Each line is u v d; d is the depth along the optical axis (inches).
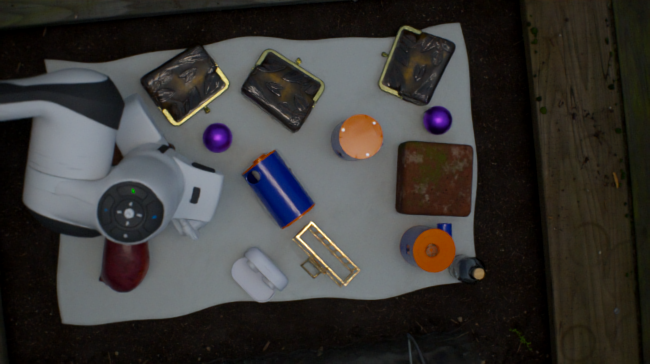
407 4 49.73
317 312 49.04
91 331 47.79
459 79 49.85
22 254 47.56
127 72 48.10
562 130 47.61
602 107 47.85
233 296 48.50
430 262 45.62
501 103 50.18
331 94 49.14
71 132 35.53
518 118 50.20
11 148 47.55
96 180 36.83
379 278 49.27
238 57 48.62
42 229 47.62
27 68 47.68
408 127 49.53
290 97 47.89
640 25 73.93
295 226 48.87
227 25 48.77
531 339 50.14
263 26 48.99
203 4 45.91
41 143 35.84
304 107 47.89
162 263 48.15
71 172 35.97
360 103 49.30
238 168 48.62
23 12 45.01
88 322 47.72
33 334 47.51
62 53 47.83
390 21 49.57
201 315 48.46
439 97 49.73
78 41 47.98
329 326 49.09
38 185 36.15
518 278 50.13
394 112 49.44
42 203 36.22
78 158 35.92
